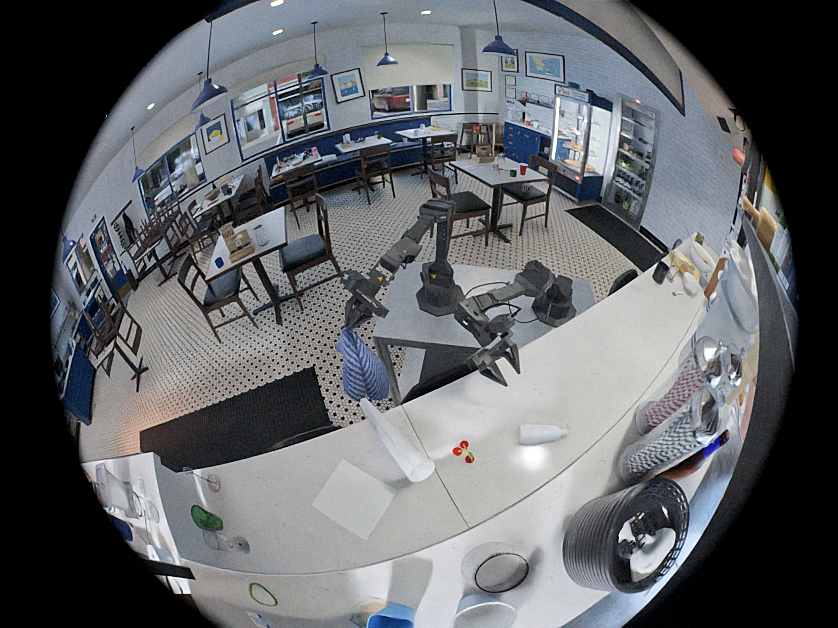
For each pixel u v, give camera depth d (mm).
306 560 425
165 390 1694
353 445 666
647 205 2701
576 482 376
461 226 3018
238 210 3000
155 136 1671
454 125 4514
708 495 229
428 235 2919
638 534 170
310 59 2499
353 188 3910
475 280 1303
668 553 98
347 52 2678
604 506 235
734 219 832
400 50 2960
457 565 301
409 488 587
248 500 523
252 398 1719
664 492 191
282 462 621
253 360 1952
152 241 2311
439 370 1572
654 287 998
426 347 1117
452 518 528
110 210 1644
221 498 504
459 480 595
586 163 2906
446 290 1149
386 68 3180
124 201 1908
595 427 640
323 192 4019
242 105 2579
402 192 3721
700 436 173
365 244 2876
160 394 1654
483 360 645
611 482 357
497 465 612
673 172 1963
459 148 4848
